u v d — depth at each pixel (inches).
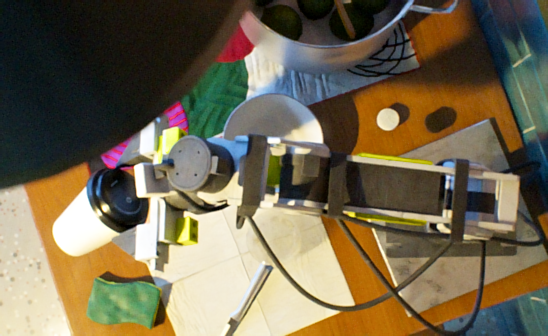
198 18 14.89
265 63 63.01
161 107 15.42
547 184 61.31
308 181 42.49
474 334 91.09
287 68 62.99
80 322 61.84
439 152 62.29
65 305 61.91
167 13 14.48
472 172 43.50
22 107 14.22
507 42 59.65
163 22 14.51
